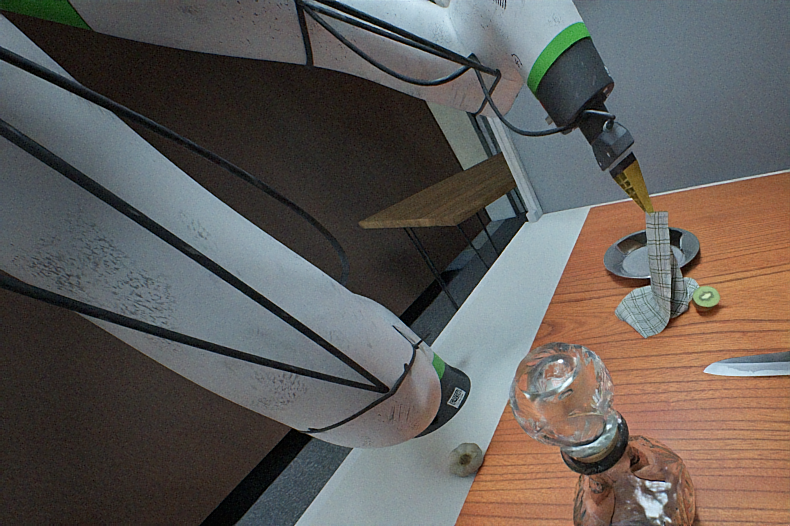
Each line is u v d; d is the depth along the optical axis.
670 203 1.017
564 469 0.411
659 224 0.487
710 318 0.570
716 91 0.883
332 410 0.255
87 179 0.139
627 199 1.132
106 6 0.217
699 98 0.897
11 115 0.134
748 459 0.373
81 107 0.153
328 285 0.249
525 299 0.757
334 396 0.250
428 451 0.480
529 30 0.322
